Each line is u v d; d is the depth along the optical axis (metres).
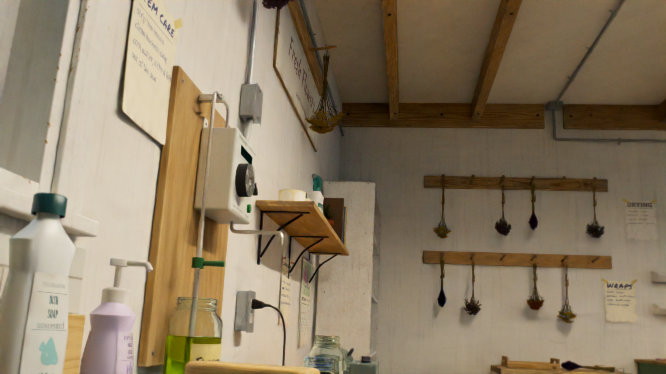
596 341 4.044
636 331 4.029
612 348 4.022
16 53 0.880
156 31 1.190
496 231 4.286
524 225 4.273
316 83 3.254
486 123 4.434
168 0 1.258
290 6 2.482
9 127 0.853
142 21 1.125
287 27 2.423
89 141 0.935
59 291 0.631
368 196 3.463
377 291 4.226
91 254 0.971
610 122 4.332
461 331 4.158
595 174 4.298
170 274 1.252
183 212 1.319
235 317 1.806
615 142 4.334
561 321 4.099
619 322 4.054
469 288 4.218
